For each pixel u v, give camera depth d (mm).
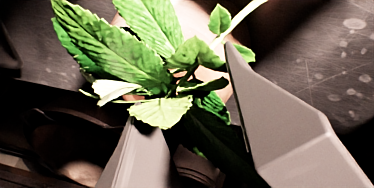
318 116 94
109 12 373
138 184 147
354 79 341
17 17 421
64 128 1969
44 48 448
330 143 89
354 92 353
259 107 112
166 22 186
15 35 446
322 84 357
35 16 411
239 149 174
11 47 439
